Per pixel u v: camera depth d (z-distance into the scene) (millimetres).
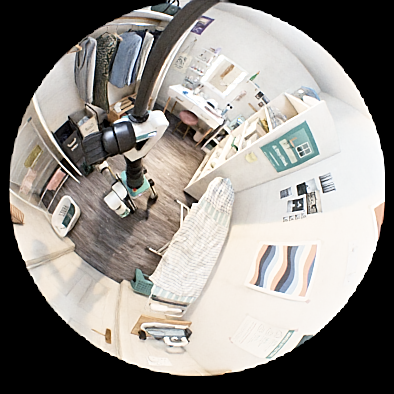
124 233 1141
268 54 536
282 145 568
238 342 148
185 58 988
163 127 429
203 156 2125
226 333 242
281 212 602
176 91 1257
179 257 616
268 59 609
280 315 174
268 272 417
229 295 476
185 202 1682
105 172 515
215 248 754
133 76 709
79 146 822
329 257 186
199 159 2054
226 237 898
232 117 1684
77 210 784
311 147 446
